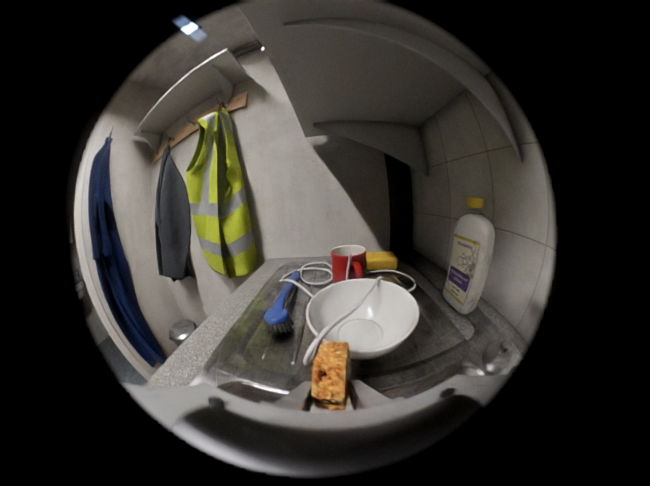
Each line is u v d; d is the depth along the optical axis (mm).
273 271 471
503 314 76
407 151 355
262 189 556
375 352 104
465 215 161
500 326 65
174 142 528
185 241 640
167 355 497
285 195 551
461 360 74
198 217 502
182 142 544
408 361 122
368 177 504
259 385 111
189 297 761
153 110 273
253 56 390
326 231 562
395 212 514
